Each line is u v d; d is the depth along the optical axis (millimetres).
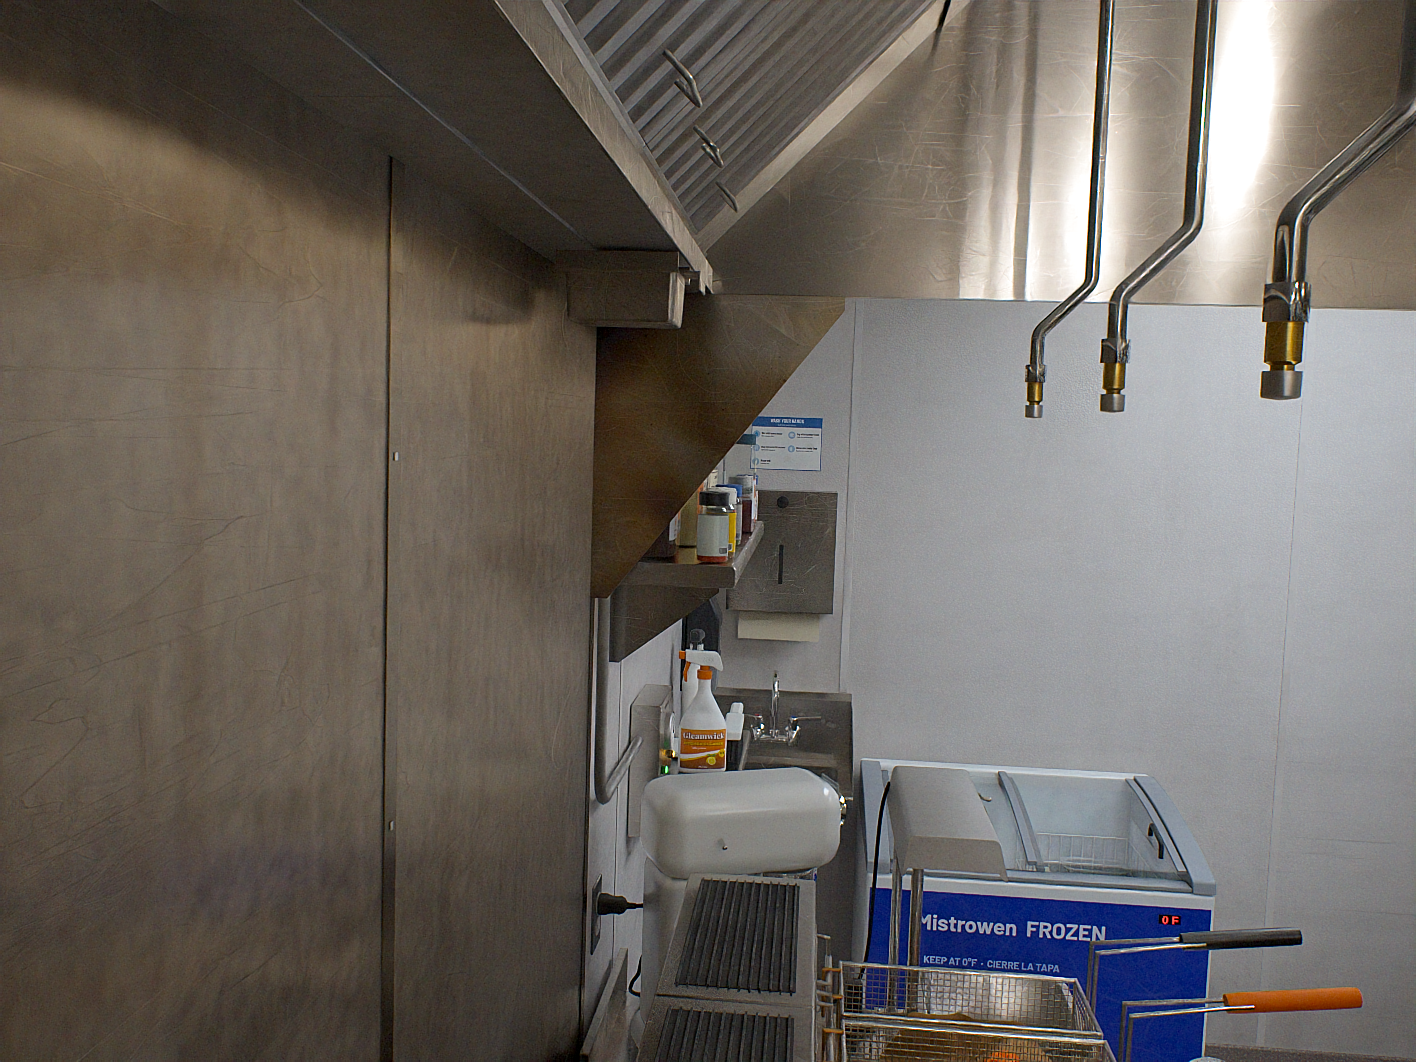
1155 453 3368
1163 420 3359
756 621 3442
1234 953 3451
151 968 634
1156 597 3397
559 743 1665
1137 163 1723
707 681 2656
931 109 1744
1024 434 3397
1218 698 3402
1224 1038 3472
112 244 574
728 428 1806
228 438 694
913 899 1785
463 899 1219
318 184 803
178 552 645
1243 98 1703
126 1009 612
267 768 762
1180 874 2901
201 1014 690
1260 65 1697
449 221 1085
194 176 645
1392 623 3342
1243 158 1709
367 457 910
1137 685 3420
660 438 1817
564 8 768
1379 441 3309
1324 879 3412
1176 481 3368
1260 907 3434
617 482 1828
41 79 517
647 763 2340
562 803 1702
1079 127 1726
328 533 843
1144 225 1728
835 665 3497
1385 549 3329
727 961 1469
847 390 3435
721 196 1539
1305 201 679
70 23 535
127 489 594
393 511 965
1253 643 3381
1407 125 672
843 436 3445
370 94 758
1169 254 1071
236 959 730
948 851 1773
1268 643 3377
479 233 1181
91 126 554
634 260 1388
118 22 571
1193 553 3378
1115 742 3438
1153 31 1707
